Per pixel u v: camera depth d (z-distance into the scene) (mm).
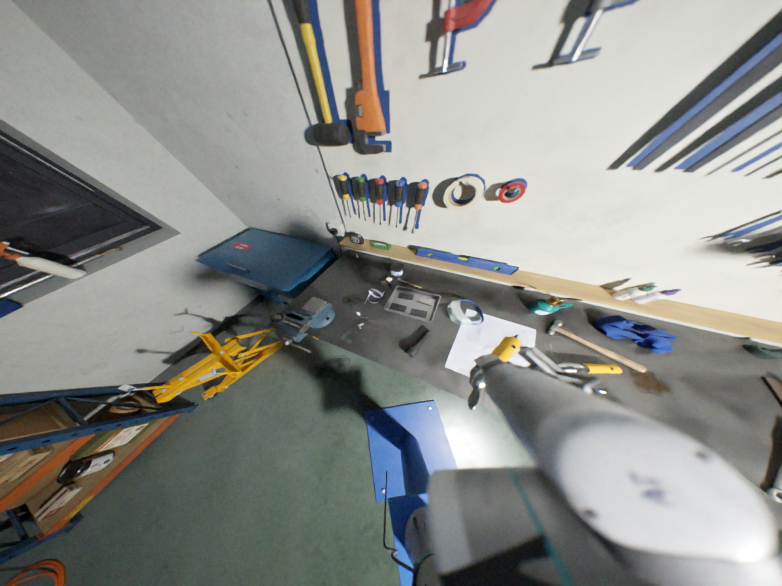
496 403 222
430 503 159
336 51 380
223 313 1590
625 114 320
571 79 308
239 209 1215
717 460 98
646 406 550
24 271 844
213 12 406
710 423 517
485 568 121
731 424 513
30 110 627
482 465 1017
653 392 572
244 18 397
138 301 1081
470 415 1169
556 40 282
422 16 306
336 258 1209
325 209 884
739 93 254
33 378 879
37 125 646
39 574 841
